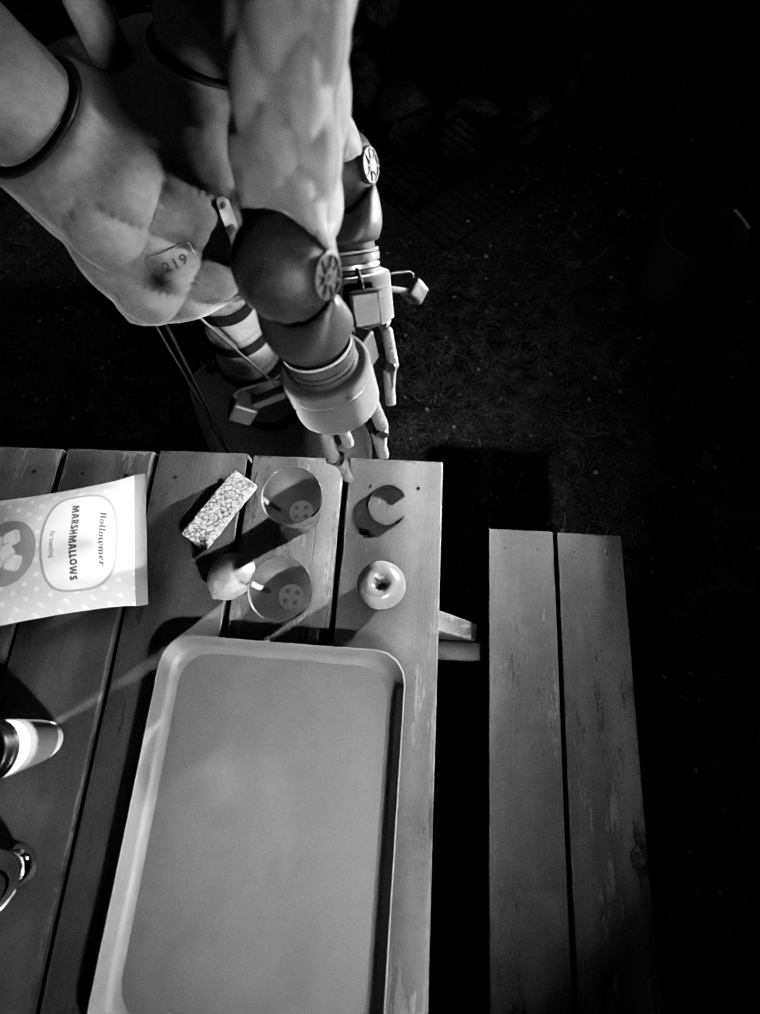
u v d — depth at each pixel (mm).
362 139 464
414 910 555
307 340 365
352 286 514
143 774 589
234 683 633
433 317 1703
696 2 2145
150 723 602
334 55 263
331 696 626
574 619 963
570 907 829
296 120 270
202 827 583
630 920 812
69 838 585
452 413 1584
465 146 1811
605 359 1638
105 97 583
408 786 594
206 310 802
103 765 608
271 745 609
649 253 1597
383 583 622
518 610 970
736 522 1457
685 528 1454
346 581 672
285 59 257
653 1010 775
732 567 1416
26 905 564
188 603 667
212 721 619
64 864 577
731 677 1324
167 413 1609
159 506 711
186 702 627
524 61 2106
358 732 612
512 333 1676
